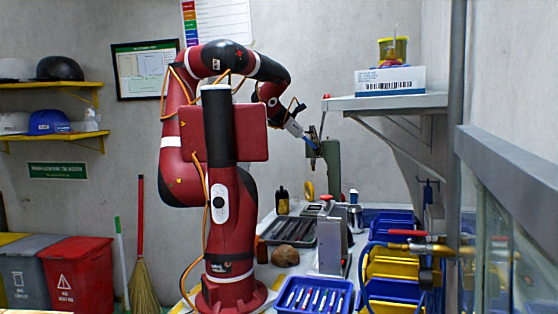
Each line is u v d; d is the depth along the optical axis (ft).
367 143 6.510
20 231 9.233
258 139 3.332
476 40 1.762
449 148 1.968
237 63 3.803
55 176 8.639
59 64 7.210
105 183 8.286
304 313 3.222
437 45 3.486
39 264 7.720
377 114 2.454
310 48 6.508
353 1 6.181
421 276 2.099
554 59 0.909
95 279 7.717
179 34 7.168
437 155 3.426
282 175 7.069
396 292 3.414
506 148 1.099
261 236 5.059
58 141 8.446
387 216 5.263
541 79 0.978
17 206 9.120
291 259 4.259
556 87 0.892
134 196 8.128
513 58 1.205
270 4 6.576
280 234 5.242
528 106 1.065
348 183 6.730
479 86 1.686
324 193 6.892
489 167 1.126
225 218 3.304
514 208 0.892
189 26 7.076
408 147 6.329
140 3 7.286
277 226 5.523
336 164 5.798
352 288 3.573
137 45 7.406
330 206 4.131
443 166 2.983
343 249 4.402
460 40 1.860
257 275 4.124
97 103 7.962
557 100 0.885
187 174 3.595
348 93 6.455
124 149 7.989
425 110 2.368
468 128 1.646
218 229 3.316
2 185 9.127
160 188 3.667
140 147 7.867
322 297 3.598
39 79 7.250
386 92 2.304
